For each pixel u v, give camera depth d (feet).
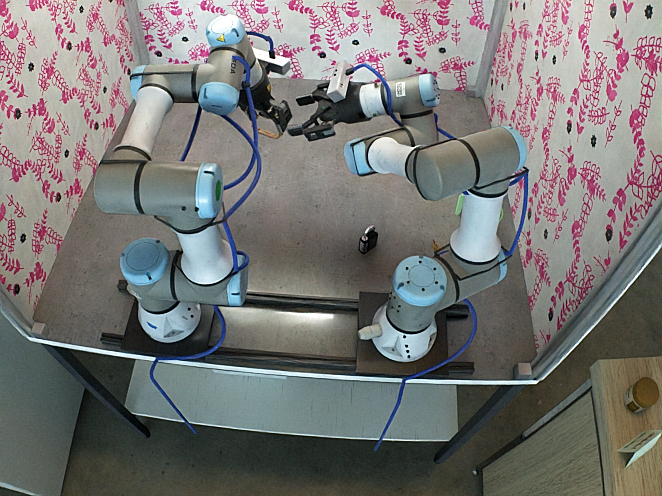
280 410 4.962
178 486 5.062
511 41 3.925
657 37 1.760
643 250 1.854
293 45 4.672
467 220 2.549
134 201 2.041
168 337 3.023
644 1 1.827
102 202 2.053
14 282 2.990
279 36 4.596
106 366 5.940
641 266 1.947
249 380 5.158
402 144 2.815
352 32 4.510
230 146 4.336
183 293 2.681
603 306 2.245
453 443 4.574
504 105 4.175
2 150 2.740
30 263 3.194
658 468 2.315
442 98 4.848
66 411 5.051
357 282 3.493
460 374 3.069
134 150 2.137
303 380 5.175
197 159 4.232
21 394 4.140
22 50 2.773
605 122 2.341
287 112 3.061
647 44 1.849
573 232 2.745
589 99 2.524
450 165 2.130
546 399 5.750
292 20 4.443
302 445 5.439
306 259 3.606
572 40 2.698
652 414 2.533
